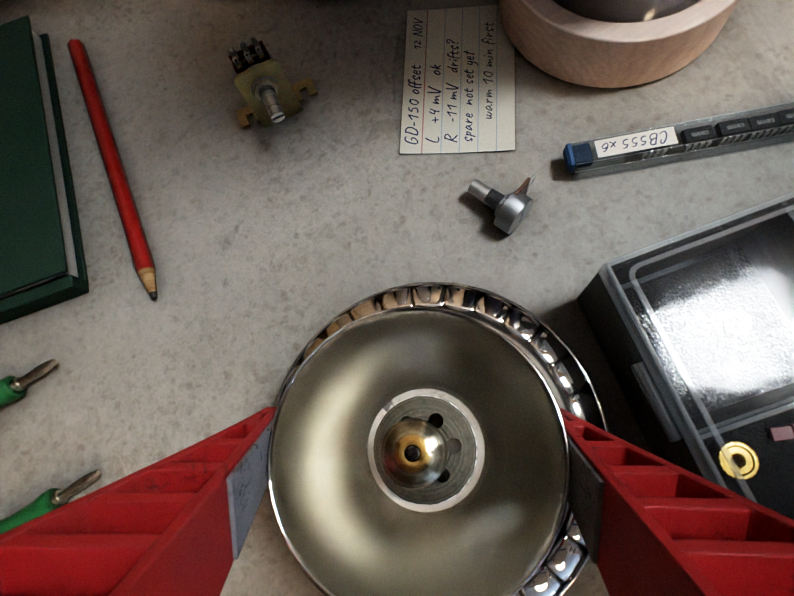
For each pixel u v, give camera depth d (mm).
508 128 217
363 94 232
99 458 203
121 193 228
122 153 242
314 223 218
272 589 182
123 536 78
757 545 76
